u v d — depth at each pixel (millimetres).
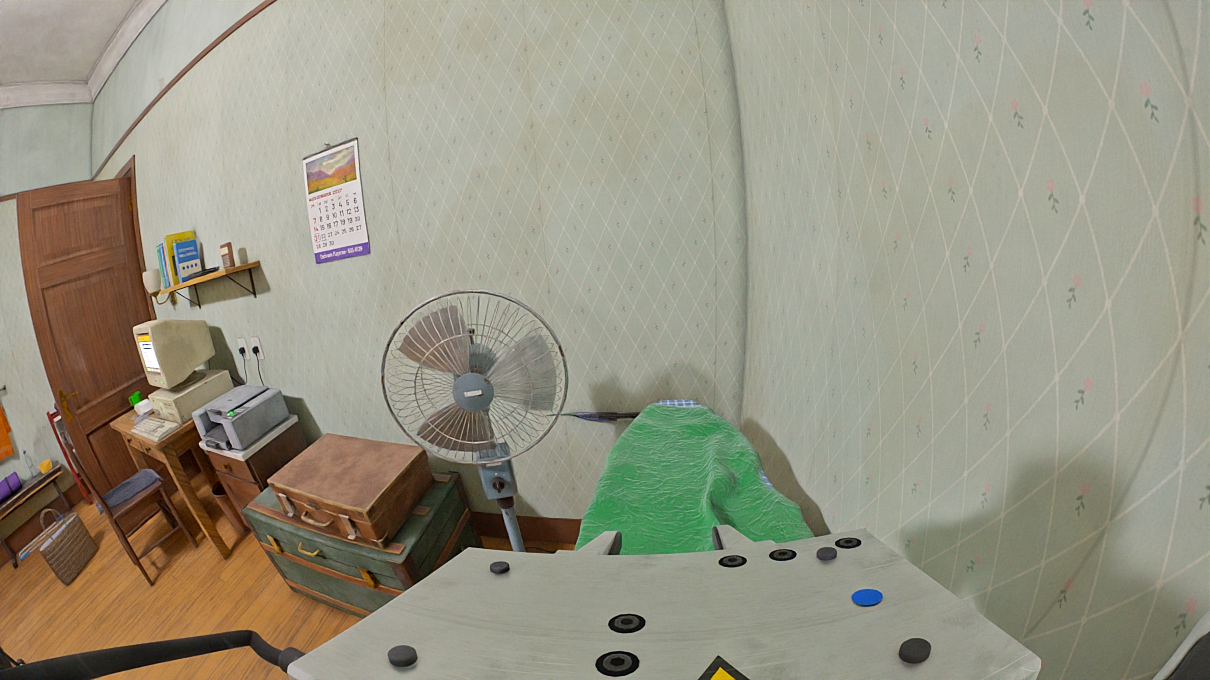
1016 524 176
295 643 975
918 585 57
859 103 403
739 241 1139
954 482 273
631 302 1244
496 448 1000
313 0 987
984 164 214
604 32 983
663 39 970
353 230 1278
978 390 252
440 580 94
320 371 1511
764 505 594
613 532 170
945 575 253
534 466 1496
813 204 624
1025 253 184
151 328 1076
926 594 52
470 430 905
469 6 986
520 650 63
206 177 1289
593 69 1027
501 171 1162
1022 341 195
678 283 1206
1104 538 81
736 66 938
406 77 1085
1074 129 105
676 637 64
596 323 1280
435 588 89
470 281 1289
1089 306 122
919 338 353
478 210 1210
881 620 51
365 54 1064
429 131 1142
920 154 306
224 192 1302
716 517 560
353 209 1252
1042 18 89
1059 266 149
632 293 1234
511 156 1143
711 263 1172
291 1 986
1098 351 114
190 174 1295
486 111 1104
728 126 1033
